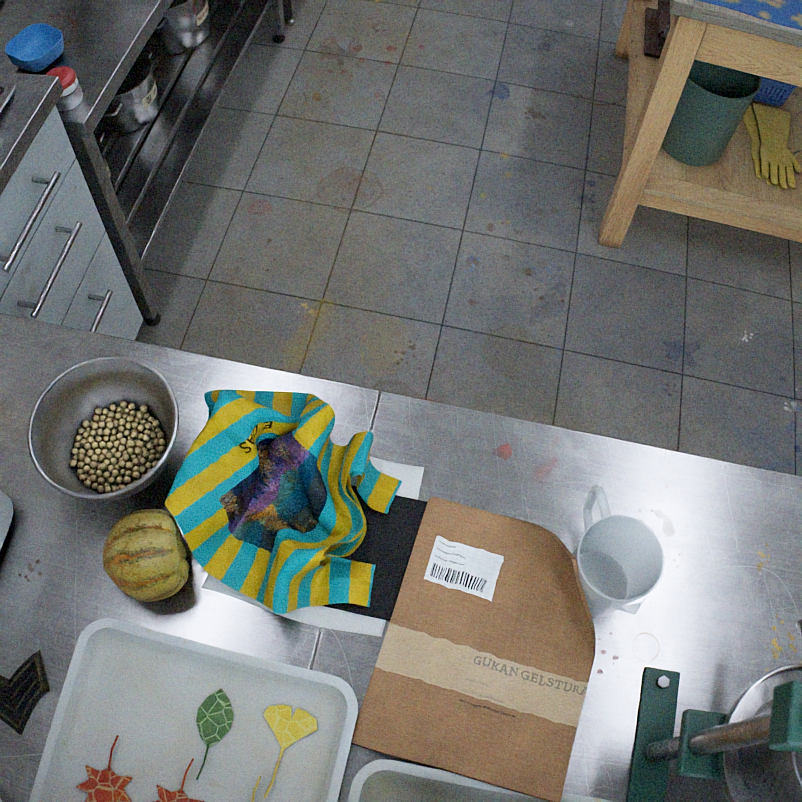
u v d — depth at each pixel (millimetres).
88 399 926
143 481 832
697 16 1460
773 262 2162
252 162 2258
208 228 2147
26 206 1276
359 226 2162
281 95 2386
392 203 2202
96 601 855
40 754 776
